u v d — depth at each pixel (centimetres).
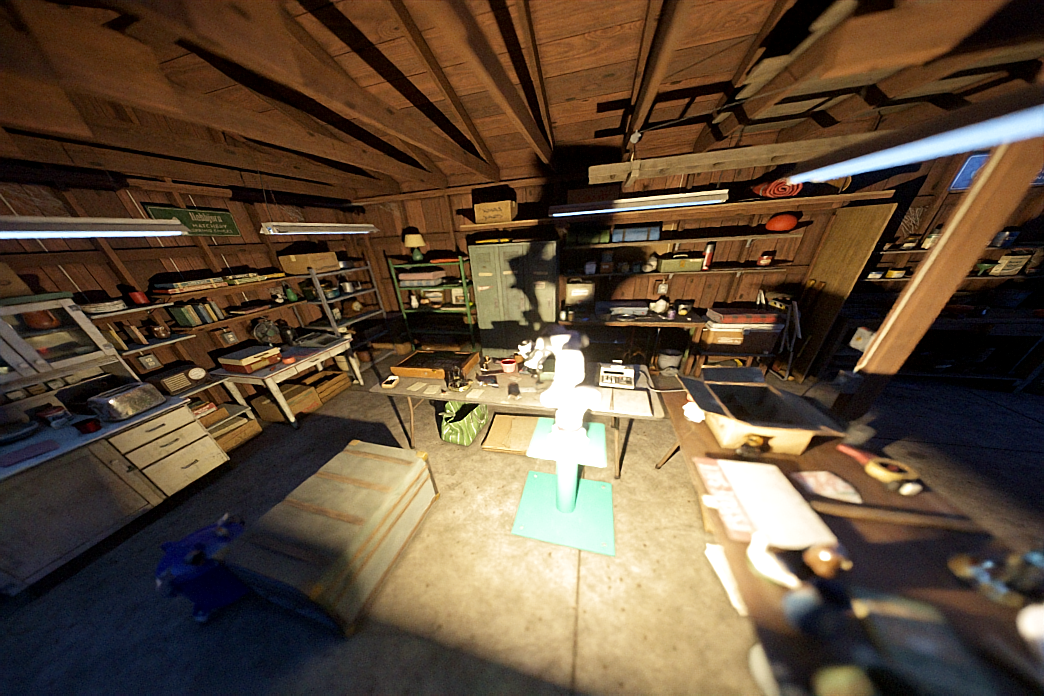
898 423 239.1
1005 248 247.4
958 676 65.2
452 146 225.2
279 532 134.1
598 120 252.4
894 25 92.3
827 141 156.1
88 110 203.0
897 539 95.5
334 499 149.6
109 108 211.6
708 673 113.7
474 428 250.7
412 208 383.6
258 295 315.4
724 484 117.4
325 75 119.6
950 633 71.8
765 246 309.6
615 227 328.1
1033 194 242.8
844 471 121.9
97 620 144.1
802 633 74.1
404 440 259.9
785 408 142.3
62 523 160.3
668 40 98.4
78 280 204.2
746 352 303.3
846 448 130.0
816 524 99.8
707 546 158.2
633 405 175.2
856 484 115.7
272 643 131.2
